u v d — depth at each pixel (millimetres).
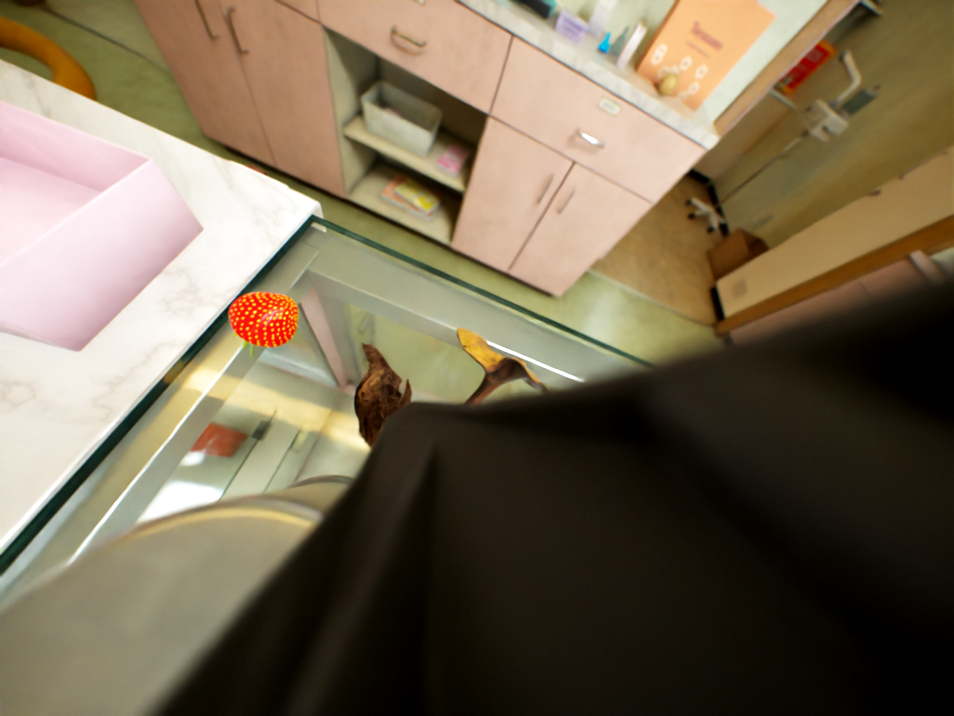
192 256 186
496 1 705
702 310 2047
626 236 2165
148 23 938
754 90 950
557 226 1161
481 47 770
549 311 1562
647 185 945
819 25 811
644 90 772
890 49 1962
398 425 75
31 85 203
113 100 1283
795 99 2517
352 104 1107
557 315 1567
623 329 1688
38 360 141
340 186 1285
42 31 1325
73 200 176
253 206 216
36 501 121
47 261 124
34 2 1373
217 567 53
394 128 1100
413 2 732
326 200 1414
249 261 196
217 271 187
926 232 1214
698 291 2144
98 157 158
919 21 1864
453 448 51
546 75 782
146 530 53
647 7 872
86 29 1408
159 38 967
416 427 68
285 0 797
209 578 52
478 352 164
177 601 50
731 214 2716
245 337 150
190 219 184
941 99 1629
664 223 2459
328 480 152
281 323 156
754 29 698
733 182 2834
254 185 225
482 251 1384
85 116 205
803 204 2131
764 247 2252
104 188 179
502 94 844
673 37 750
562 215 1115
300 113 1054
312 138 1125
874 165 1811
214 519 56
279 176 1388
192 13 881
